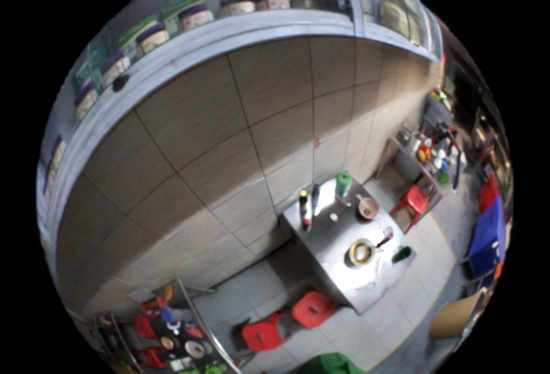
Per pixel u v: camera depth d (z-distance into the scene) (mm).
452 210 1583
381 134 1372
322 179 1273
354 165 1456
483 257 505
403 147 1386
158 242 744
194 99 434
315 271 1680
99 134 140
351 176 1303
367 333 1177
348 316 1353
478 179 1589
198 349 746
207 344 783
